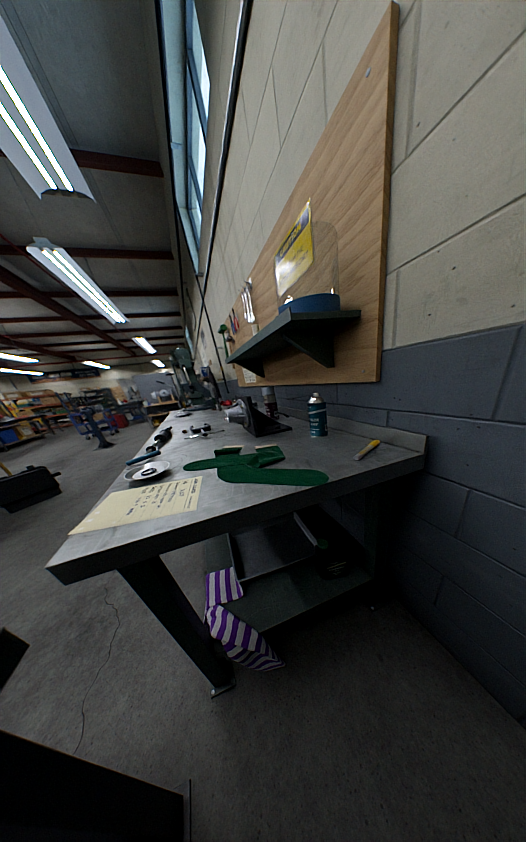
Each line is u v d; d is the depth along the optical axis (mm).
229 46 641
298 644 679
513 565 392
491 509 396
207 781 464
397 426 528
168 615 432
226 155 866
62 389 9947
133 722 562
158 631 768
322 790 438
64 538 1372
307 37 425
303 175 523
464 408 383
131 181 2224
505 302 296
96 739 542
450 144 295
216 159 958
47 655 739
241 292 1103
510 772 431
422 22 283
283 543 870
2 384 9200
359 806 417
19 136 1003
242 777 464
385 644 652
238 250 1058
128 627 794
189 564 1043
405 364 457
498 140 259
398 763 456
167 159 1773
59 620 853
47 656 736
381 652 635
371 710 531
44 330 6202
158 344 10005
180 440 857
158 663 677
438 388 412
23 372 8273
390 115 338
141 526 331
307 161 519
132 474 523
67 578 288
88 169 2061
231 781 461
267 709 554
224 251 1242
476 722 494
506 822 386
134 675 656
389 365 494
